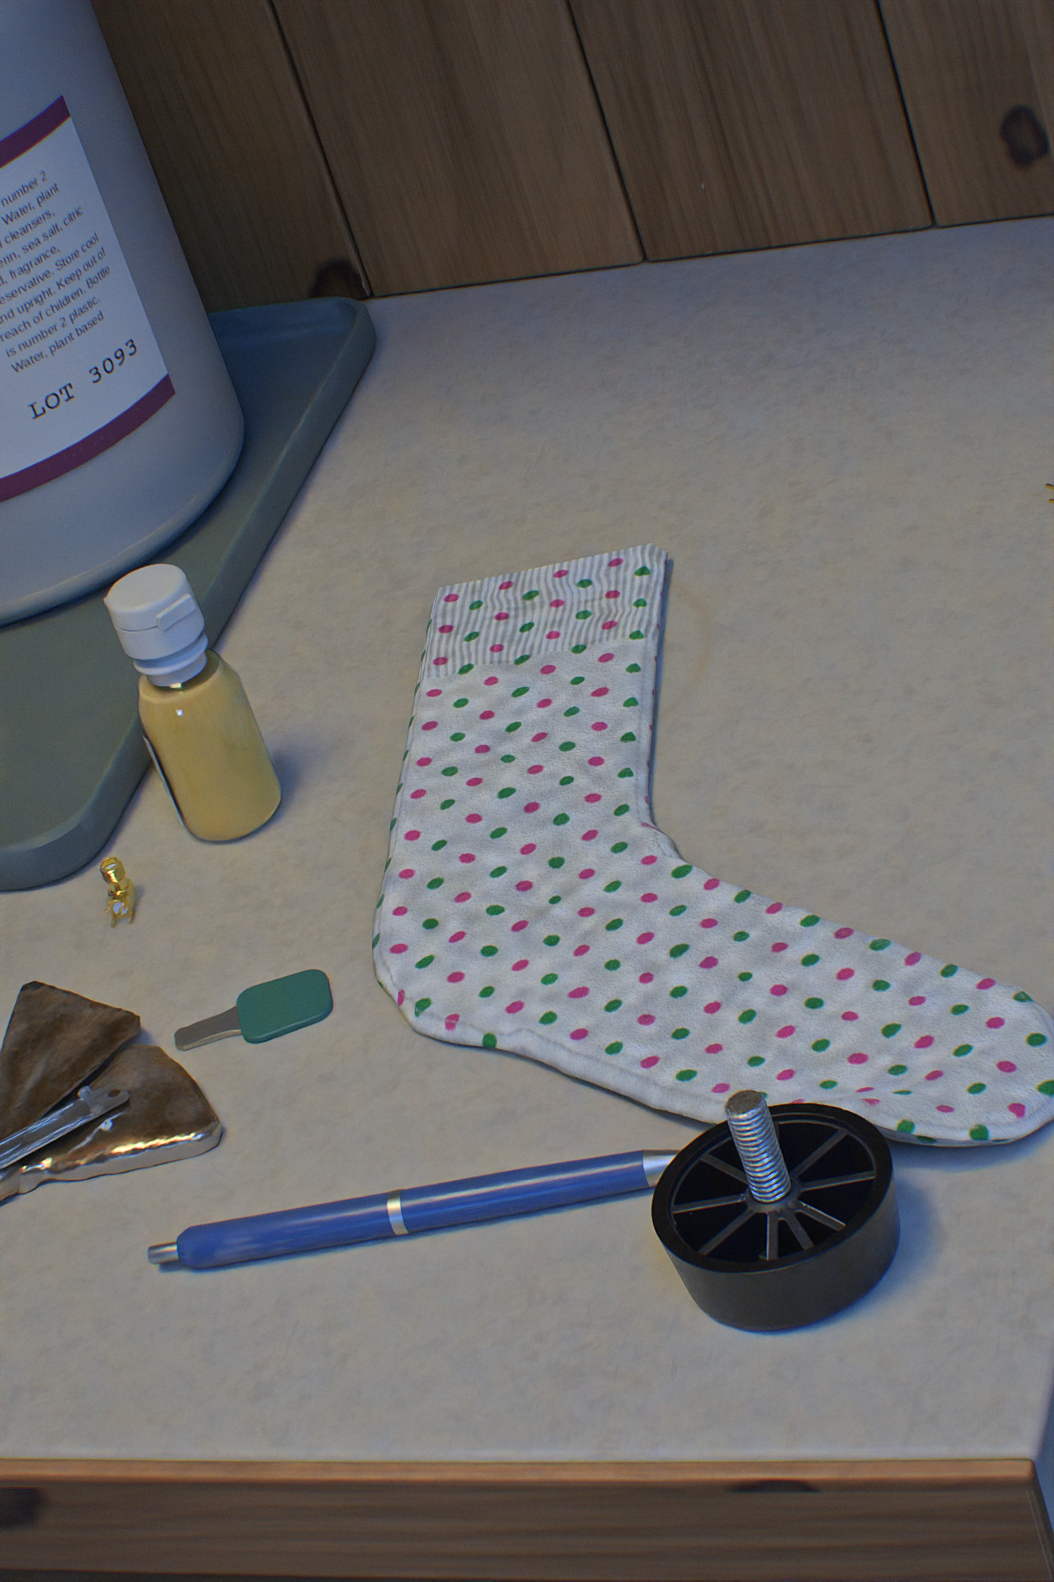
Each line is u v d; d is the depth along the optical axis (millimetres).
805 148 1183
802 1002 876
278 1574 826
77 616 1134
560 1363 809
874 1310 795
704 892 923
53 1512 834
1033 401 1085
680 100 1184
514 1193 848
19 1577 907
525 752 995
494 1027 903
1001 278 1152
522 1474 784
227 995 957
